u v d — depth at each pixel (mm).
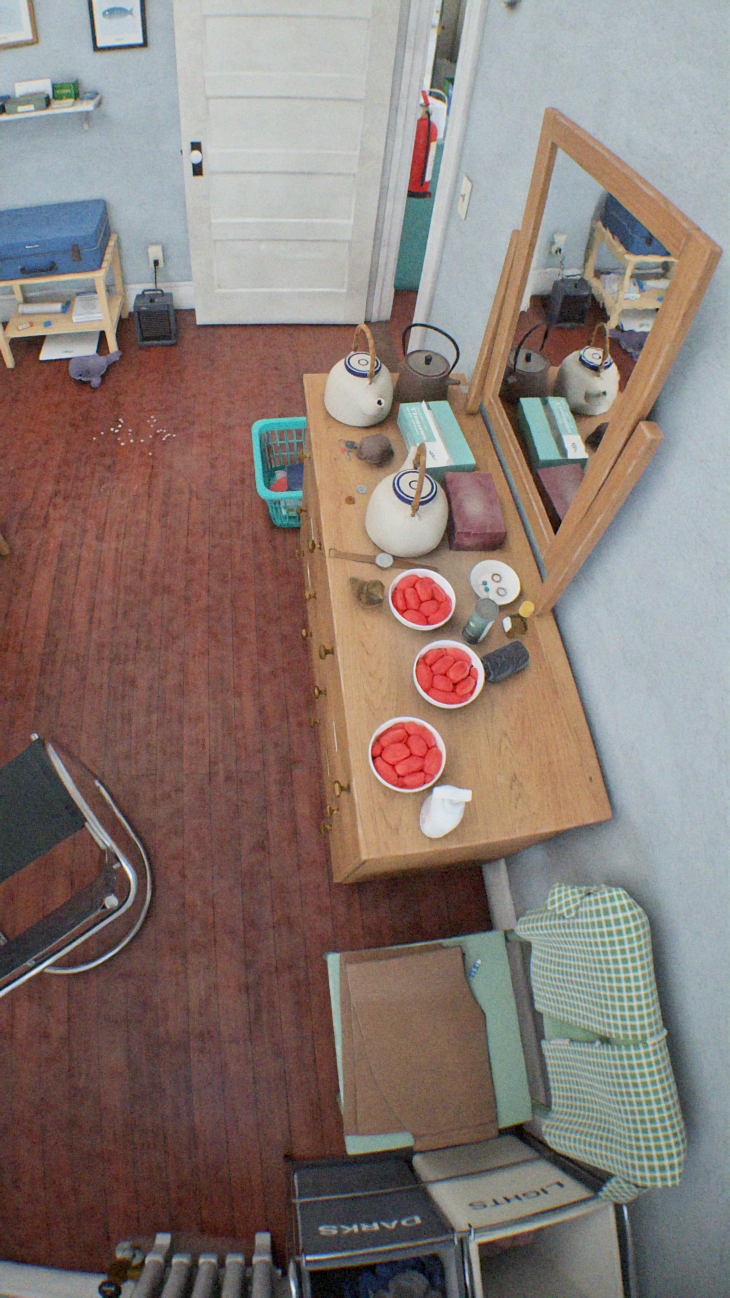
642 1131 569
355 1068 954
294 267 2944
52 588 2147
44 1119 1097
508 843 1137
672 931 766
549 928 922
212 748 1822
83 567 2211
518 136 1230
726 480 721
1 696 1873
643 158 811
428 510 1216
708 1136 550
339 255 2902
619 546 994
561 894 906
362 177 2575
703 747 756
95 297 2981
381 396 1466
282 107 2311
